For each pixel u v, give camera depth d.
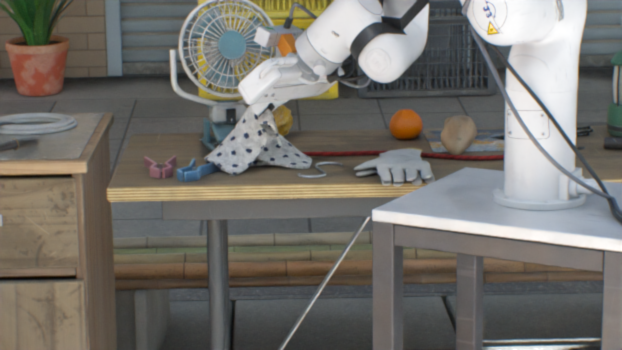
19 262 2.381
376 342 2.078
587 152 2.556
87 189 2.429
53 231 2.372
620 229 1.921
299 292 3.693
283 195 2.348
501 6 1.930
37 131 2.548
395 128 2.668
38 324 2.390
